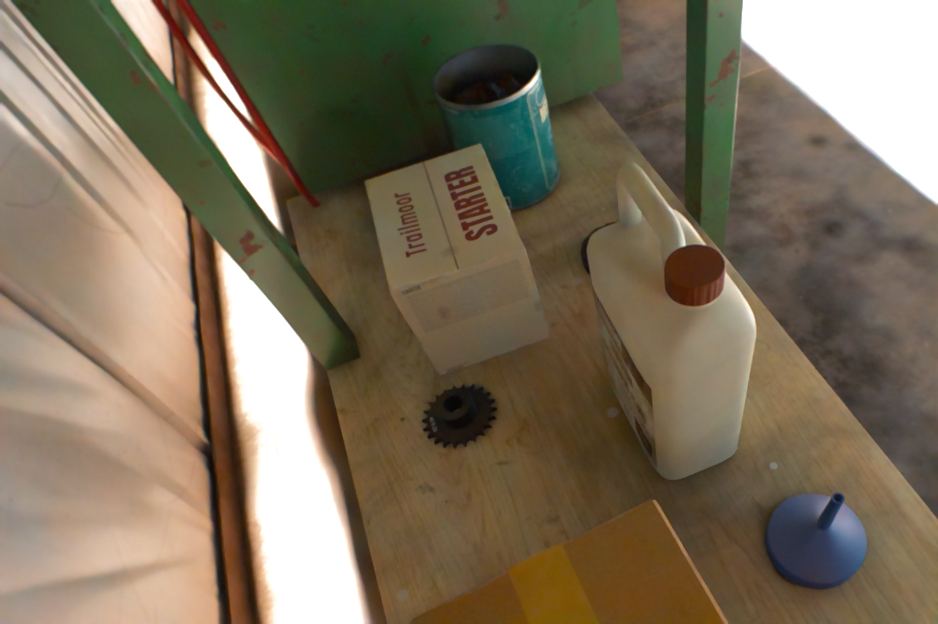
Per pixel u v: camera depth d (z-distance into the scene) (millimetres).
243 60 790
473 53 852
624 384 621
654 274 485
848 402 894
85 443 643
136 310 864
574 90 1004
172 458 799
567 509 658
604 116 1015
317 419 991
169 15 911
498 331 743
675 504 646
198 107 1533
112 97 487
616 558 455
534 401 736
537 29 907
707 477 658
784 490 640
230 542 852
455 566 639
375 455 722
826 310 985
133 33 491
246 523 902
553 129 1013
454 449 714
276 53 799
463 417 706
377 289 866
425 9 828
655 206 464
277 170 1362
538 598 446
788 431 675
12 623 477
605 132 992
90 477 630
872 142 1180
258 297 1156
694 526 631
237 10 749
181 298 1027
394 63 864
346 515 894
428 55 874
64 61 458
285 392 1028
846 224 1077
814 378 706
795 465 653
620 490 662
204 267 1177
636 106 1329
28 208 722
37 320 665
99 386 706
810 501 601
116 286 837
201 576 765
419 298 660
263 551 875
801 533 574
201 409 957
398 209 711
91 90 478
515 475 687
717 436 598
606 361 684
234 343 1095
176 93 532
